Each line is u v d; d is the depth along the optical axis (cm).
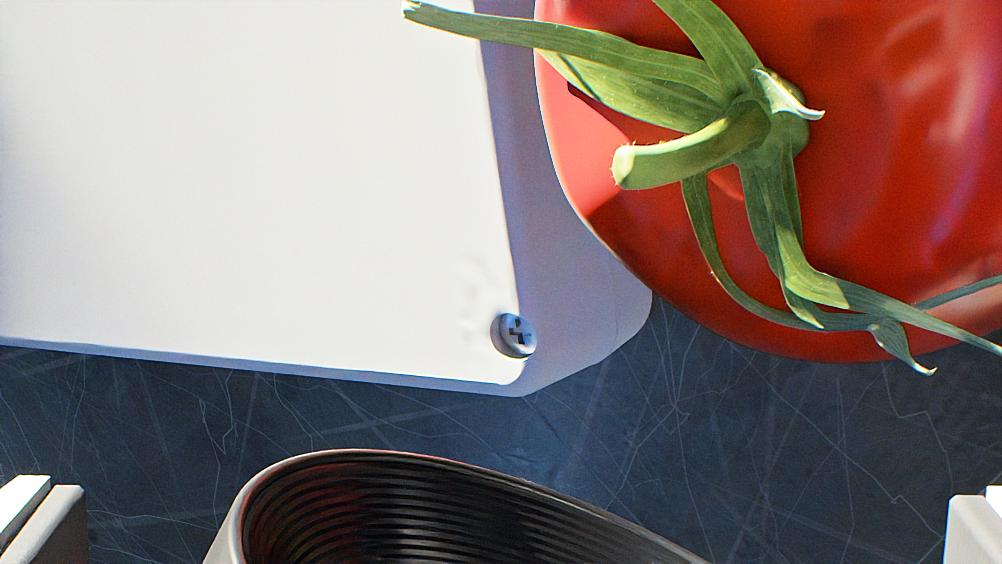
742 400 22.3
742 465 22.8
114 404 30.0
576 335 21.0
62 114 23.7
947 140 11.4
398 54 20.0
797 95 11.8
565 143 13.2
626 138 12.7
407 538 10.1
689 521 23.7
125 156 23.3
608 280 21.2
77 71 23.2
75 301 25.2
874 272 12.2
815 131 12.0
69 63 23.2
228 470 28.9
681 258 13.1
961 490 21.0
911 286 12.2
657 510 23.9
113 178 23.7
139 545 31.3
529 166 19.9
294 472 9.5
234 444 28.6
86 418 30.6
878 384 21.1
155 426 29.6
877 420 21.3
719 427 22.7
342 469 9.8
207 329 23.8
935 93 11.3
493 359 21.1
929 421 20.9
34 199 24.8
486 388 21.4
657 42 12.3
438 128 20.1
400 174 20.7
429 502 10.3
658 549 10.7
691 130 12.3
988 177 11.5
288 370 23.3
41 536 9.2
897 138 11.5
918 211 11.7
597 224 13.4
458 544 10.3
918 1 11.2
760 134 11.9
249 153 22.0
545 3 13.0
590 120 12.8
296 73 21.0
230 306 23.4
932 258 12.0
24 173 24.7
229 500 29.2
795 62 11.9
